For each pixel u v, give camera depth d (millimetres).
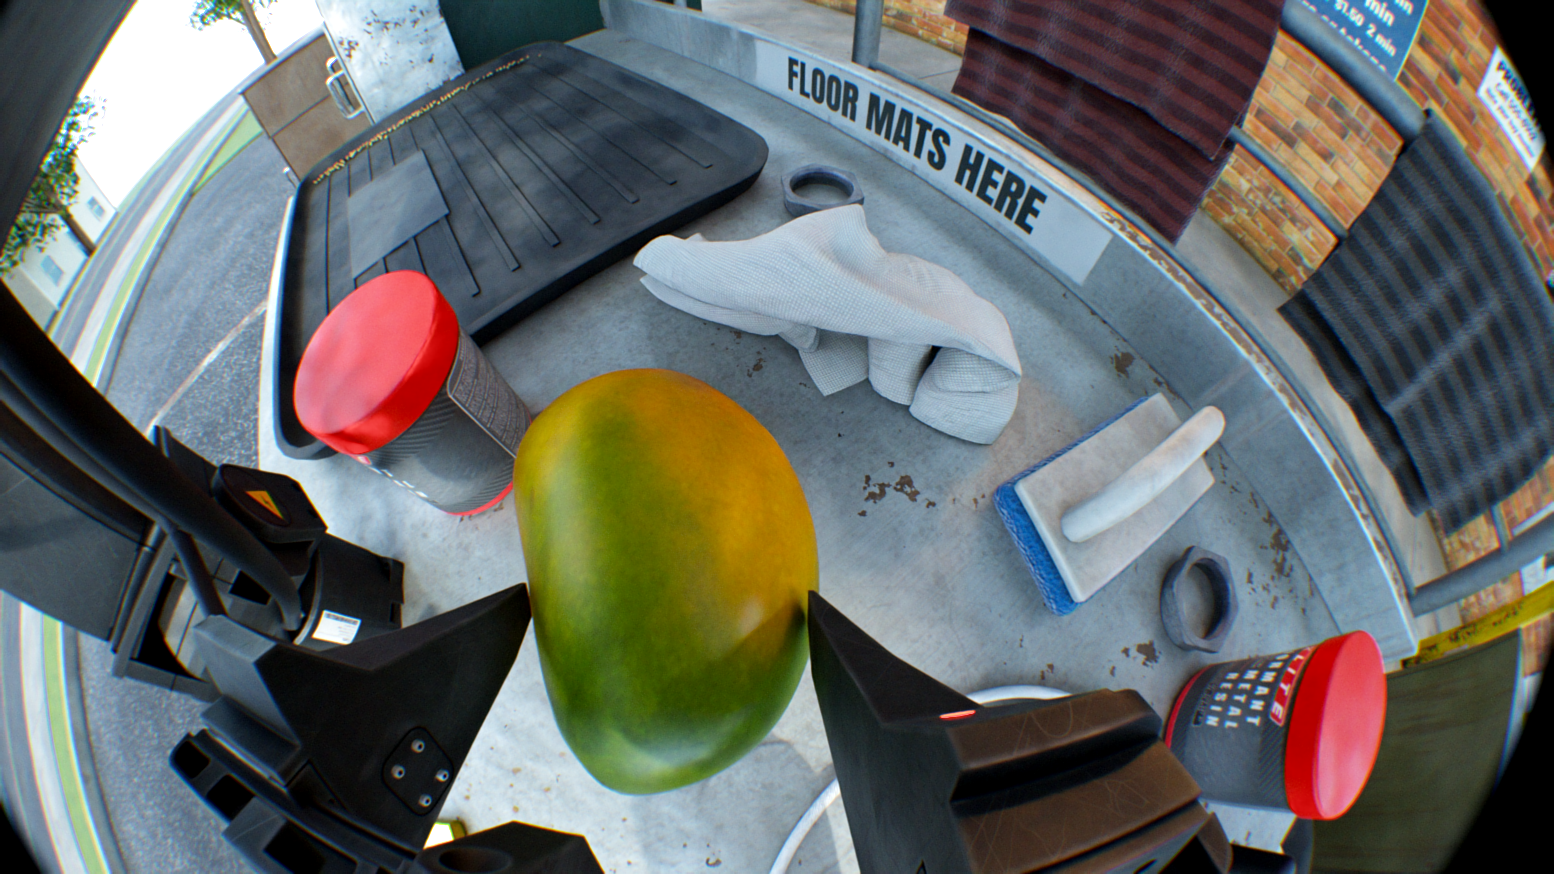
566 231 297
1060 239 245
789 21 2586
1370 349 185
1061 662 161
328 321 150
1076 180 456
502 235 302
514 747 155
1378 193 122
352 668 57
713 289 204
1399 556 170
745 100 388
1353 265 177
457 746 78
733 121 327
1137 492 135
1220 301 359
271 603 93
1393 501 735
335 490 216
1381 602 89
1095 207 216
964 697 60
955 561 189
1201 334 187
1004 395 204
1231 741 90
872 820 57
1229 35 183
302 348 268
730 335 252
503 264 286
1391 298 145
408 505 211
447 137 404
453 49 459
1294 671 79
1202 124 267
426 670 75
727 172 319
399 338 141
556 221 303
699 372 241
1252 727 84
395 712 64
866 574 189
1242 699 98
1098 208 215
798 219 197
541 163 344
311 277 311
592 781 150
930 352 224
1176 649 153
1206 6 183
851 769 70
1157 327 213
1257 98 982
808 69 332
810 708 164
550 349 254
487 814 138
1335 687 55
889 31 2491
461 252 298
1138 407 193
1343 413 984
